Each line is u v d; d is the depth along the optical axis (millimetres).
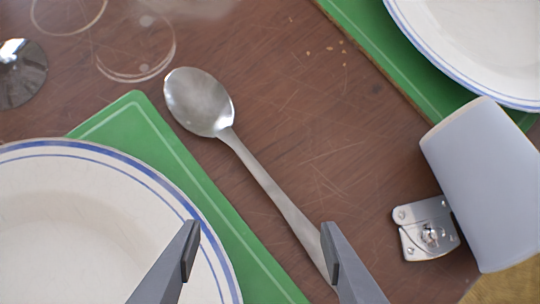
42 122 283
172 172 275
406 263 277
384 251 279
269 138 297
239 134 295
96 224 252
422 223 279
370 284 114
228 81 308
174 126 292
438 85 319
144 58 308
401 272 275
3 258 241
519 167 229
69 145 252
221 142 292
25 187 246
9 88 289
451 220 284
